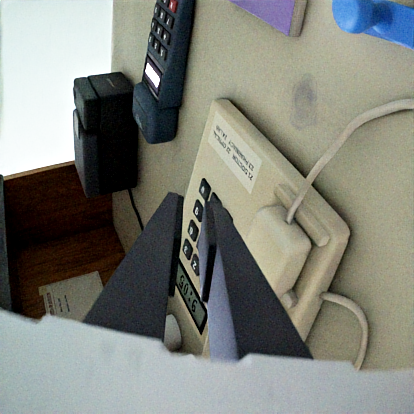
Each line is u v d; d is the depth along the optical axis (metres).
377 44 0.220
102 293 0.056
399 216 0.229
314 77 0.280
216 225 0.098
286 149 0.327
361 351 0.267
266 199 0.319
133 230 0.820
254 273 0.075
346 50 0.246
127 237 0.879
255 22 0.333
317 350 0.327
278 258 0.260
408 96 0.207
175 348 0.657
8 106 1.610
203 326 0.412
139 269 0.067
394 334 0.243
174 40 0.440
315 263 0.275
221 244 0.086
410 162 0.215
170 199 0.110
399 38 0.189
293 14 0.269
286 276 0.267
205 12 0.409
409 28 0.180
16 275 0.737
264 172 0.320
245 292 0.067
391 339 0.246
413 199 0.217
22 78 1.589
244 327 0.057
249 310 0.062
